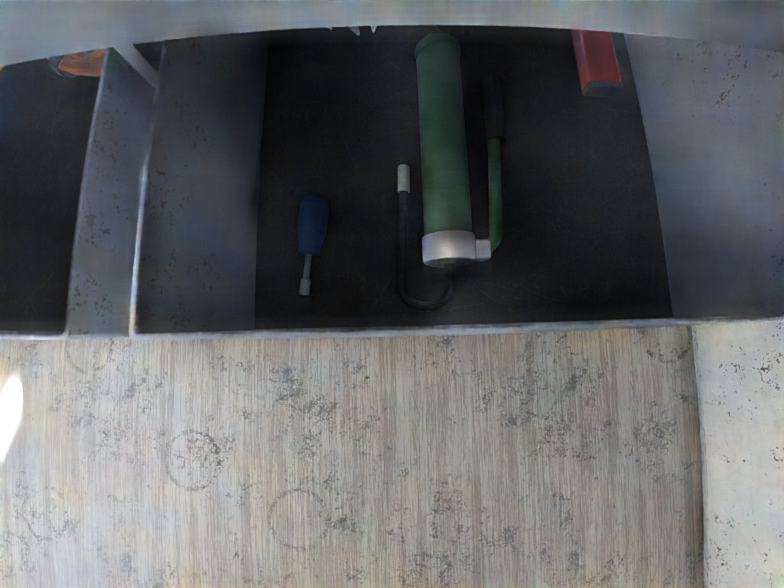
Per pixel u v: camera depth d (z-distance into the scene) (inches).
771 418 12.74
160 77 9.58
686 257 15.81
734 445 14.42
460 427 16.97
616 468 16.67
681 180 15.87
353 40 18.76
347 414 17.05
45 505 16.27
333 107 18.17
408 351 17.47
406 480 16.62
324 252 17.09
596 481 16.59
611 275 16.96
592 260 17.06
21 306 16.68
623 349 17.49
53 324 16.56
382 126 18.02
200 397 17.13
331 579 15.95
